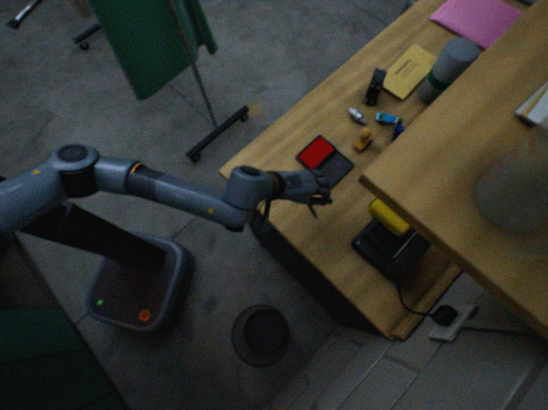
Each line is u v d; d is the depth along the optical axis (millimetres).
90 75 2285
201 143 1901
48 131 2127
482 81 389
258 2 2462
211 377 1551
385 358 726
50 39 2437
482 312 523
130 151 2036
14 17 2545
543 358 345
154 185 610
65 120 2152
